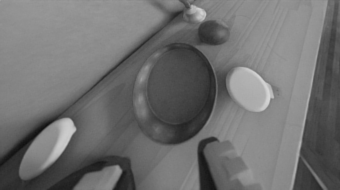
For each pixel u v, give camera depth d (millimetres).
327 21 947
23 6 121
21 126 177
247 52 226
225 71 209
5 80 138
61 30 156
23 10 122
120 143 168
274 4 304
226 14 316
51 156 156
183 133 152
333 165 477
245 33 258
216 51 242
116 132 179
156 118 175
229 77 179
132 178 140
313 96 641
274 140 139
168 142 144
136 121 166
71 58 184
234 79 175
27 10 124
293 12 272
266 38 238
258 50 224
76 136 186
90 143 176
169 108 183
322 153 504
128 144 165
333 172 466
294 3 291
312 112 598
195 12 294
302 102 158
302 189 455
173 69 229
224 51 238
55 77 179
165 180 135
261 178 123
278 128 146
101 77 251
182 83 206
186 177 134
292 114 152
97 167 133
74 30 168
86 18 172
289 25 249
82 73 211
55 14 143
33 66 152
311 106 614
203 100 181
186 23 324
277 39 232
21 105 163
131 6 221
